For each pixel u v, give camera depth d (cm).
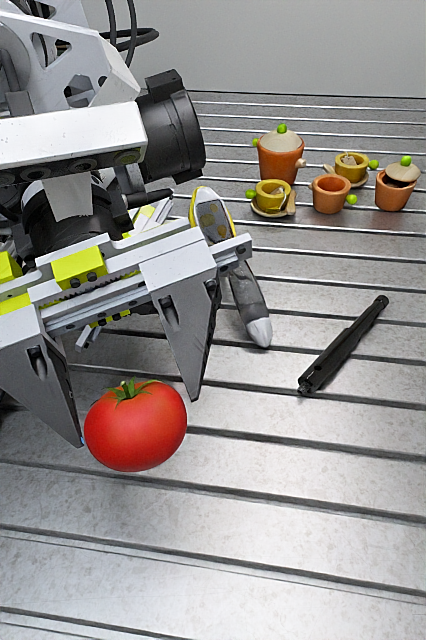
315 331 58.6
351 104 102.2
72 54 27.4
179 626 38.0
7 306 29.5
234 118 99.2
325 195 72.5
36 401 27.3
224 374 54.5
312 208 76.6
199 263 28.6
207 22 99.4
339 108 101.7
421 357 55.5
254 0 95.5
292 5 95.1
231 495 46.2
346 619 38.0
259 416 50.6
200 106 103.5
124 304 29.9
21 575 40.8
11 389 27.3
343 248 69.5
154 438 25.7
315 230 72.6
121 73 29.2
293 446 49.5
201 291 28.4
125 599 39.3
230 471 46.5
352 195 73.0
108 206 32.4
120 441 25.4
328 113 99.6
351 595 39.2
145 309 49.1
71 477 46.5
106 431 25.6
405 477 45.8
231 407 51.5
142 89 110.4
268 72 104.2
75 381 54.3
